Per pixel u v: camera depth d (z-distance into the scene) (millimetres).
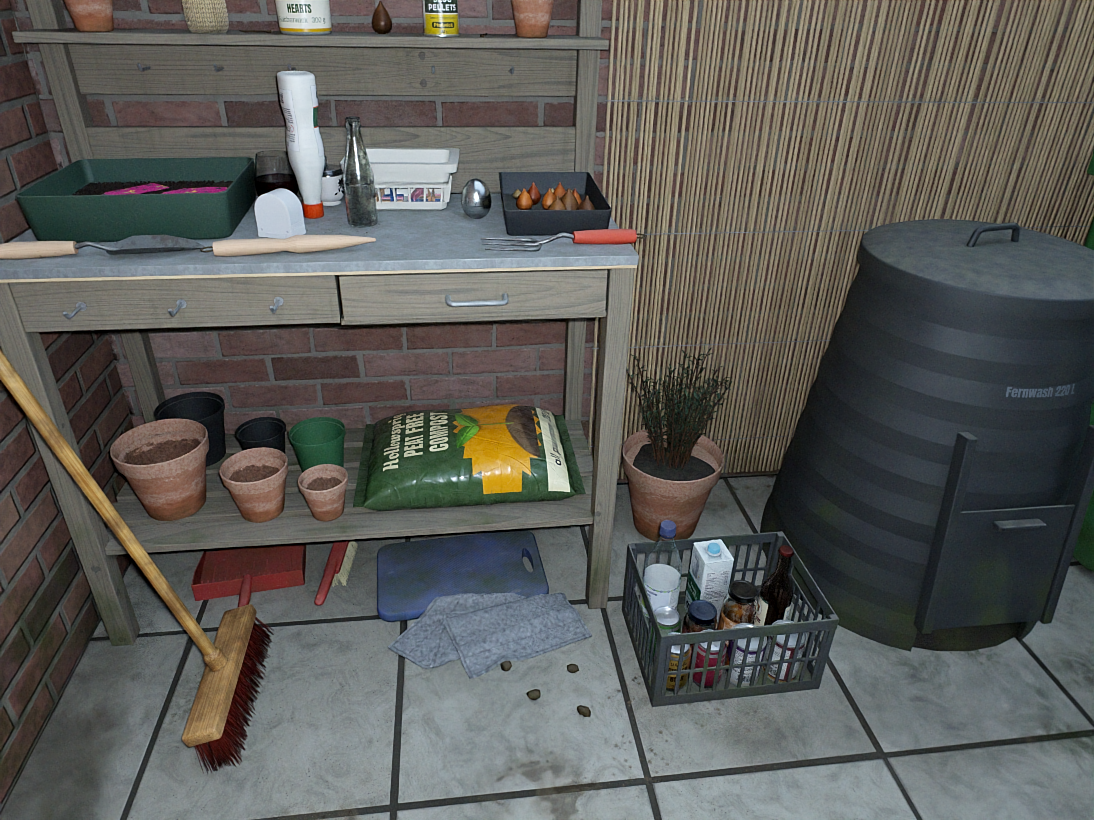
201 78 1508
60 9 1431
